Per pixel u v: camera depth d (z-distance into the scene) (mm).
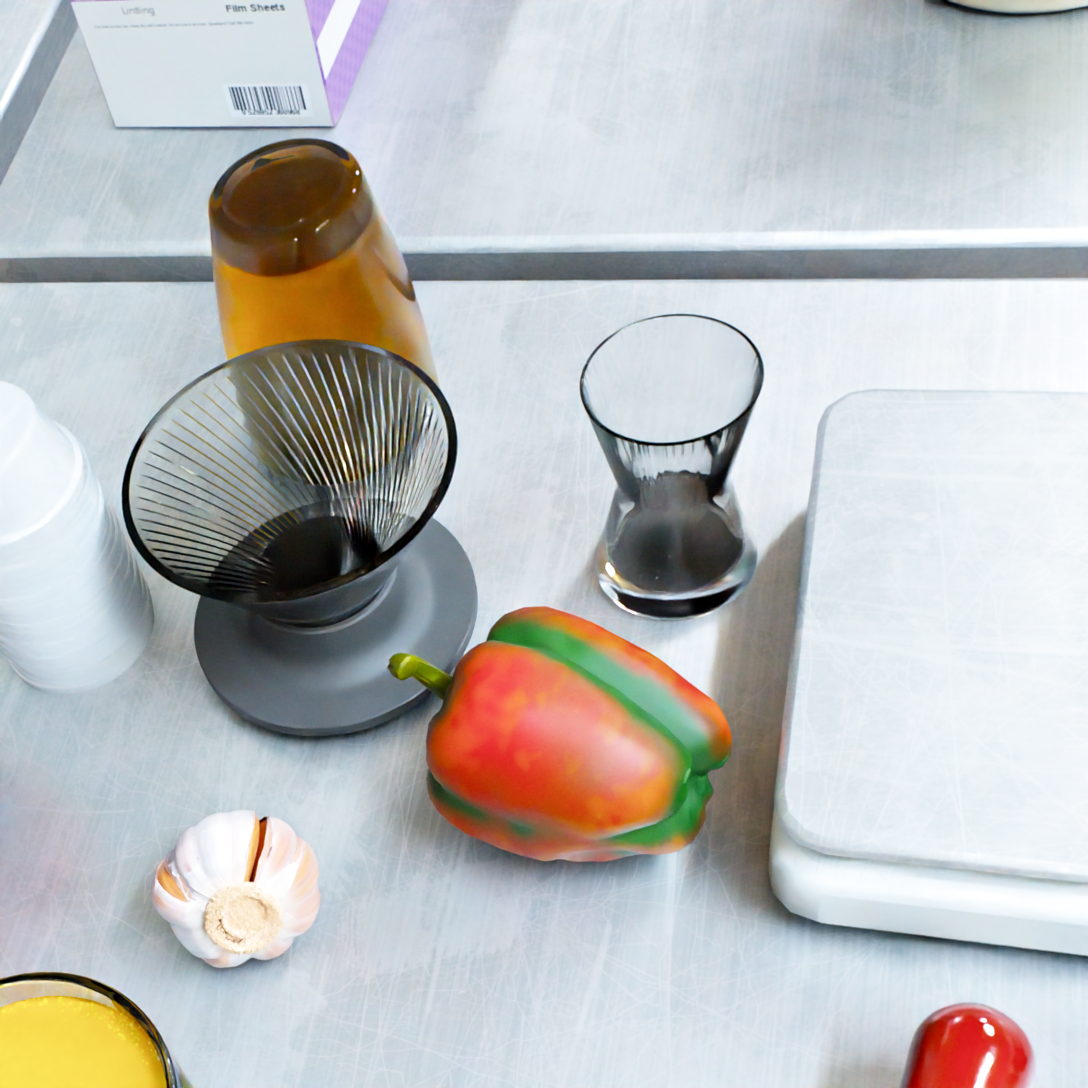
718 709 475
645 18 736
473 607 563
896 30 691
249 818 497
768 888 494
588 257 673
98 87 811
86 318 717
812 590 489
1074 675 453
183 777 569
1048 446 496
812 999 472
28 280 772
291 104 743
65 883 557
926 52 679
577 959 496
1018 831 432
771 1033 470
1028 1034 452
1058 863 425
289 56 720
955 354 588
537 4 761
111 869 556
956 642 467
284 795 555
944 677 462
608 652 477
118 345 702
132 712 590
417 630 562
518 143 710
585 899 507
